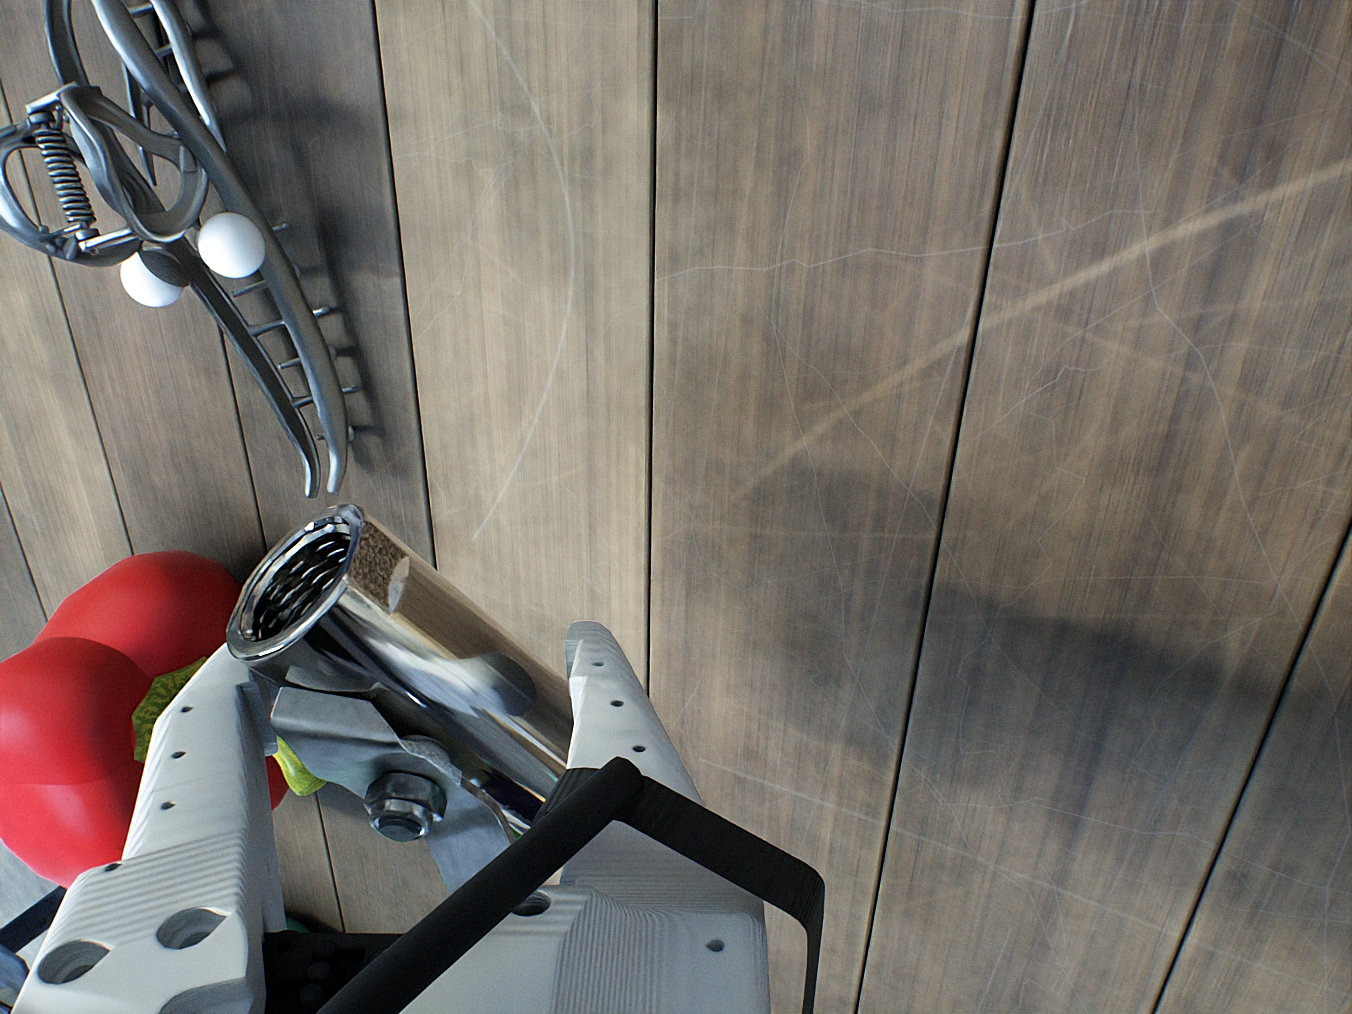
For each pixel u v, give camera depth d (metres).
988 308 0.165
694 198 0.179
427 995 0.094
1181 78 0.139
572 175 0.188
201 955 0.098
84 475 0.308
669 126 0.176
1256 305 0.147
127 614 0.251
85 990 0.095
